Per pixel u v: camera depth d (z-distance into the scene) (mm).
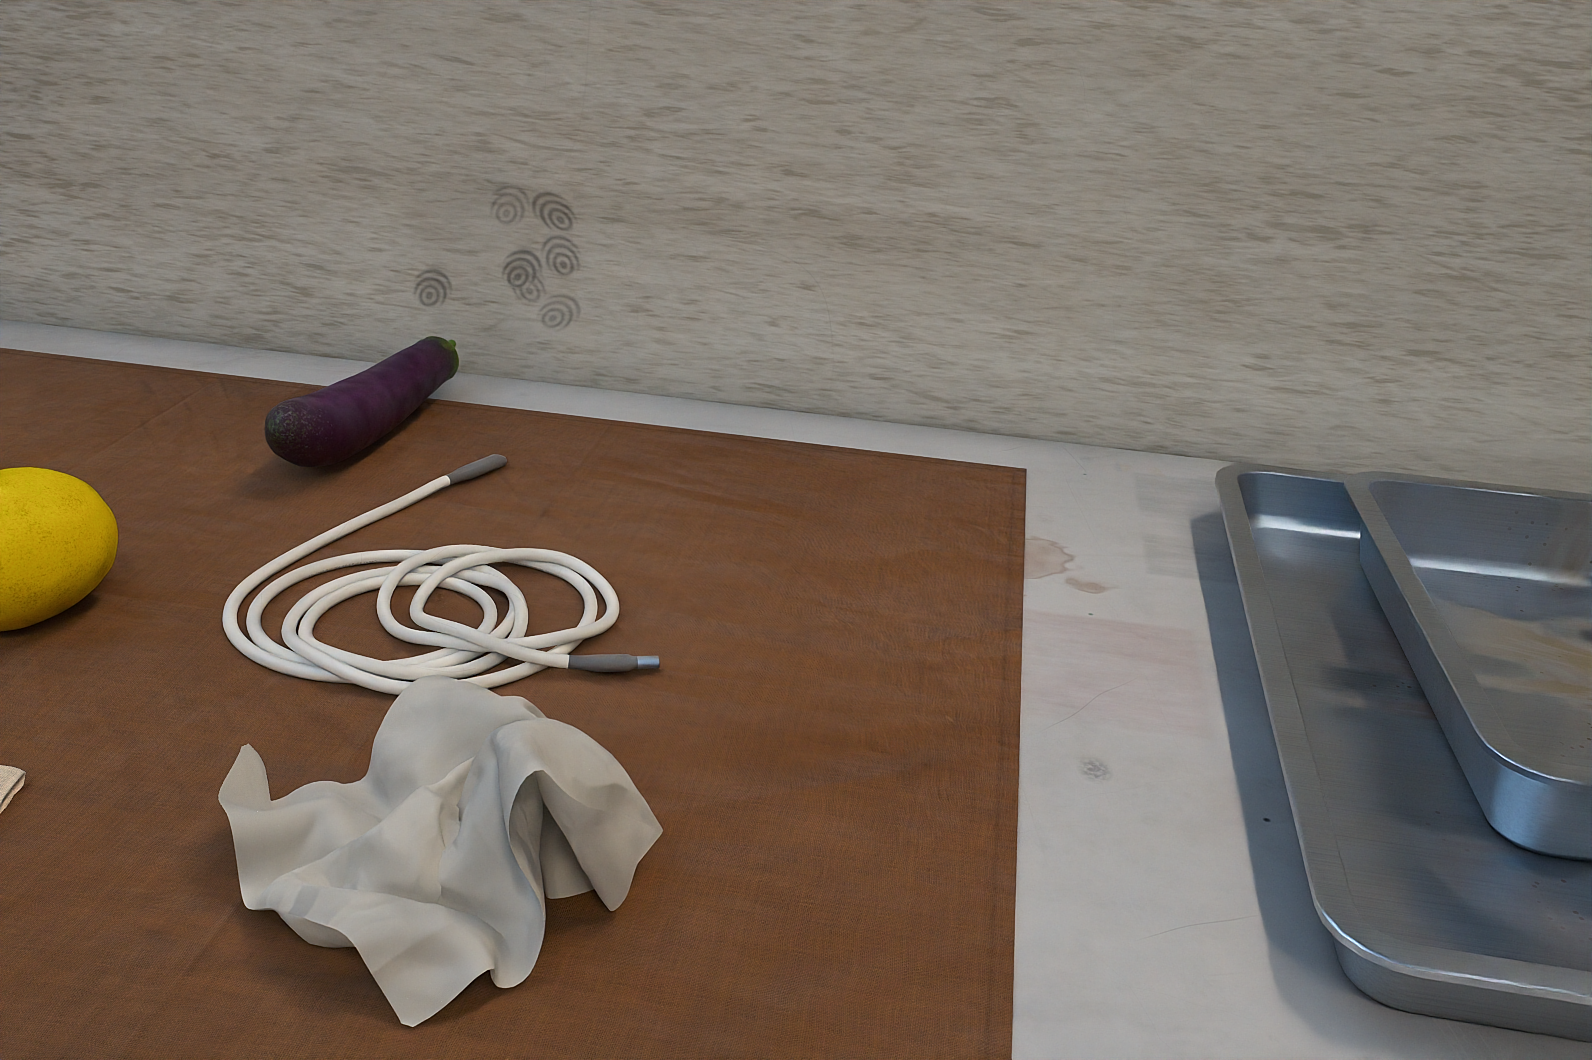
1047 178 944
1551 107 883
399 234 1025
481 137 988
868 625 749
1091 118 925
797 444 970
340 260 1040
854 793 614
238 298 1063
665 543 820
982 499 907
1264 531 885
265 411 959
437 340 994
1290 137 912
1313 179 920
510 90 972
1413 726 689
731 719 659
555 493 872
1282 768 598
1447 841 607
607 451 937
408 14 962
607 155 980
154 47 997
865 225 974
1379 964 493
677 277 1008
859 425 1014
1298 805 569
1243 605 801
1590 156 891
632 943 521
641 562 796
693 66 948
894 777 626
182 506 821
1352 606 800
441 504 847
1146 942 543
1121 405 998
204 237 1048
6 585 652
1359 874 582
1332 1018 513
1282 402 980
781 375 1025
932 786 622
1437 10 871
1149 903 564
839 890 556
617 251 1007
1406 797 634
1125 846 596
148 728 622
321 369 1043
